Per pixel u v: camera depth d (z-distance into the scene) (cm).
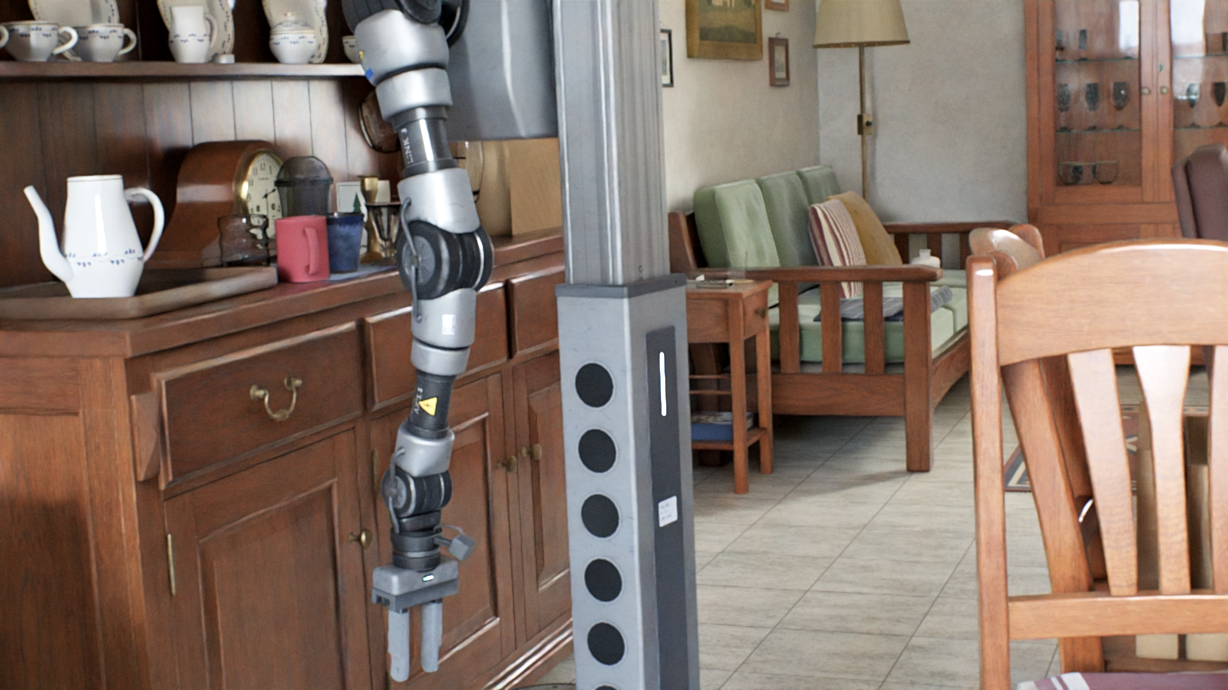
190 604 237.3
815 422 631.7
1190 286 204.6
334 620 275.0
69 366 226.3
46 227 243.2
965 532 464.7
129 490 225.7
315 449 268.7
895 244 721.0
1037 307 204.6
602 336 231.0
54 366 227.1
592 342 232.0
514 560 339.8
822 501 508.0
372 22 218.3
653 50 235.2
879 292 539.3
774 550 455.3
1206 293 204.2
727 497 518.6
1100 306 205.3
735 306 514.4
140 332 221.9
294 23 322.5
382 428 289.0
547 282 350.9
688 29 600.0
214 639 243.5
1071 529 211.6
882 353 541.6
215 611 243.5
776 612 400.2
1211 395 203.6
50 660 234.8
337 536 275.5
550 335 352.5
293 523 263.0
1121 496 202.9
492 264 221.1
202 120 322.4
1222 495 201.6
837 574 429.7
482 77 227.5
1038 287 204.8
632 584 233.8
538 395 352.4
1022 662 357.1
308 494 267.7
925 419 537.6
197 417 236.1
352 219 283.5
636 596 233.8
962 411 640.2
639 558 233.2
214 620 243.4
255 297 254.2
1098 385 205.0
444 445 225.8
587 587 237.6
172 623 233.3
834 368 547.5
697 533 477.0
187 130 317.9
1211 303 204.0
